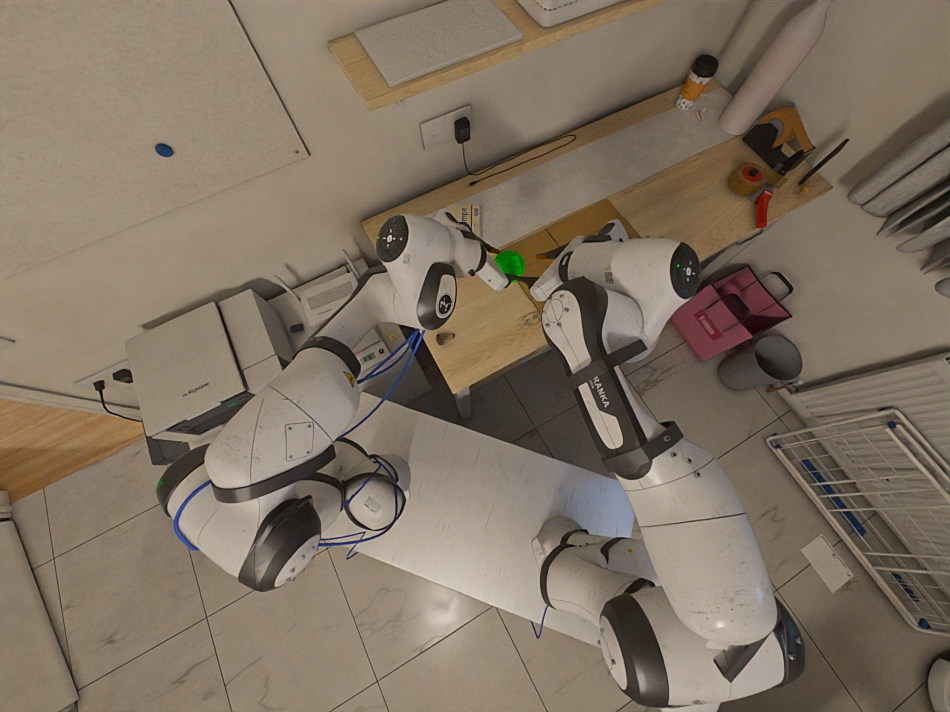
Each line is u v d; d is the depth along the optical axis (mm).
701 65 1244
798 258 1518
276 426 385
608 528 1036
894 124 1088
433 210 1221
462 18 761
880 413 1384
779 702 1474
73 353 1101
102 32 578
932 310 1209
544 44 770
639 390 1912
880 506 1597
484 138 1189
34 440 1826
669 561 351
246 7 646
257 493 372
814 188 1254
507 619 1573
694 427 1848
